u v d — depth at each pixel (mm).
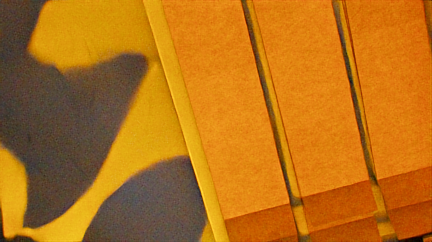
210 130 261
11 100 266
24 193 280
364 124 265
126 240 290
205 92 256
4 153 274
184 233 289
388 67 254
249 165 267
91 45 259
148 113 269
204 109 258
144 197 282
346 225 279
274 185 270
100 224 286
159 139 273
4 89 264
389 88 257
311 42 250
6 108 267
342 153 266
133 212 285
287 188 274
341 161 267
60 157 275
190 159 277
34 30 256
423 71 255
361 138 267
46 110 267
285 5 244
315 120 261
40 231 287
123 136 272
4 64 260
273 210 274
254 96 257
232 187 270
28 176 278
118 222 286
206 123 260
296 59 252
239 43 249
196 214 286
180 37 248
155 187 281
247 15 248
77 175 278
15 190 280
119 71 263
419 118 262
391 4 245
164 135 273
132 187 281
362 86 256
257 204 273
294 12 245
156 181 280
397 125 262
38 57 260
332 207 269
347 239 277
